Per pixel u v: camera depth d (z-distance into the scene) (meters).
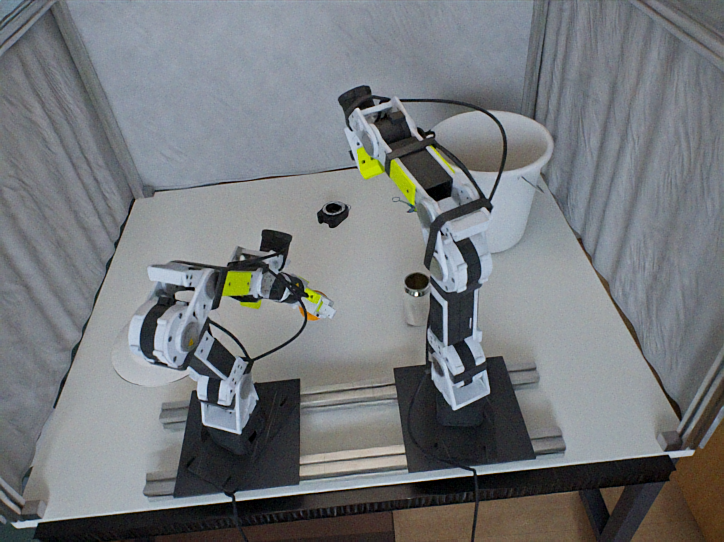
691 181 0.946
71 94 1.469
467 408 0.989
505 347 1.224
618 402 1.099
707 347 0.966
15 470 1.084
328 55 1.561
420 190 0.799
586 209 1.408
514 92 1.673
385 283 1.406
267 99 1.638
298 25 1.497
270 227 1.621
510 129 1.437
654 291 1.113
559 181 1.559
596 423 1.071
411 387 1.117
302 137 1.720
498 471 1.021
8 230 1.137
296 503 1.016
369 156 0.958
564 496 1.686
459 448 1.000
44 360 1.218
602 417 1.079
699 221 0.933
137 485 1.068
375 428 1.109
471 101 1.680
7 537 1.310
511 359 1.199
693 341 0.995
